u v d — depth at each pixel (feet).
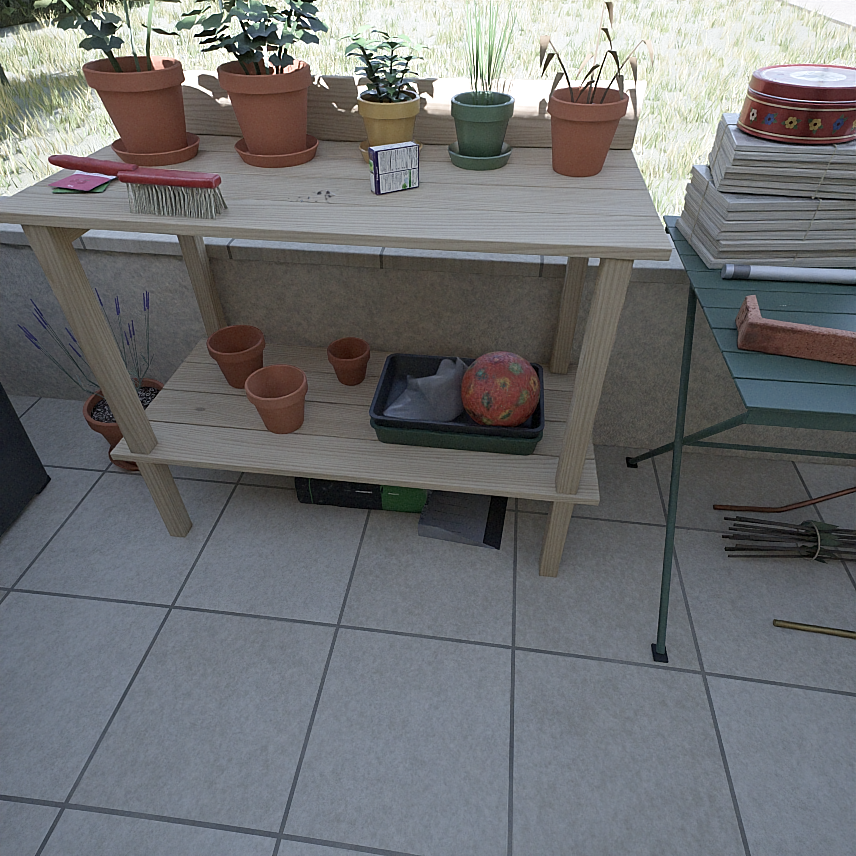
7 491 4.978
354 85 3.963
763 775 3.635
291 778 3.620
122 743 3.787
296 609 4.488
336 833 3.407
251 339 5.030
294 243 4.944
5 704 3.988
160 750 3.751
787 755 3.720
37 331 5.886
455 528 5.058
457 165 3.760
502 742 3.764
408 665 4.147
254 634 4.336
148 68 3.604
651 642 4.275
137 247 5.052
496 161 3.681
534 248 2.908
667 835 3.401
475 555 4.857
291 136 3.718
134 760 3.711
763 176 3.322
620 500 5.312
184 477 5.562
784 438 5.513
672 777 3.620
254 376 4.461
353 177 3.630
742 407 5.348
